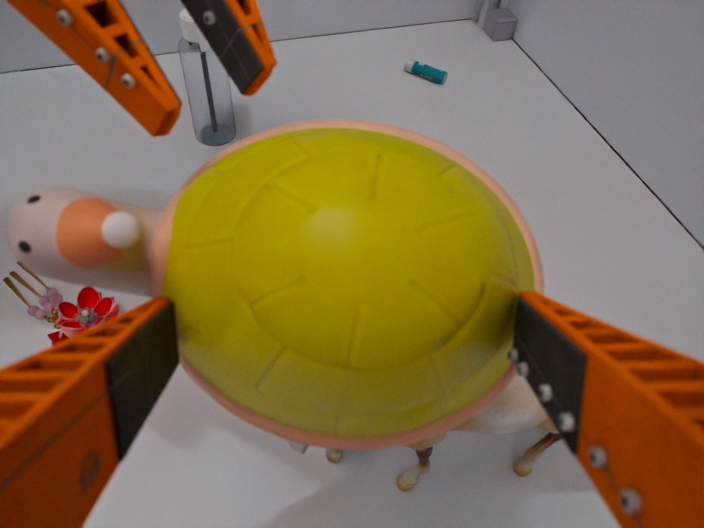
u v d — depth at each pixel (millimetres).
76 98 592
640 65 515
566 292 451
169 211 154
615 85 550
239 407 160
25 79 611
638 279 463
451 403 150
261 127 572
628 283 460
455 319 117
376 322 111
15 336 408
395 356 117
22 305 425
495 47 688
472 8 721
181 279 141
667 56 485
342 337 113
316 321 113
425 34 701
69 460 90
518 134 580
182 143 551
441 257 113
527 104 614
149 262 149
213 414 375
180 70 632
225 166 147
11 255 455
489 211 131
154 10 613
